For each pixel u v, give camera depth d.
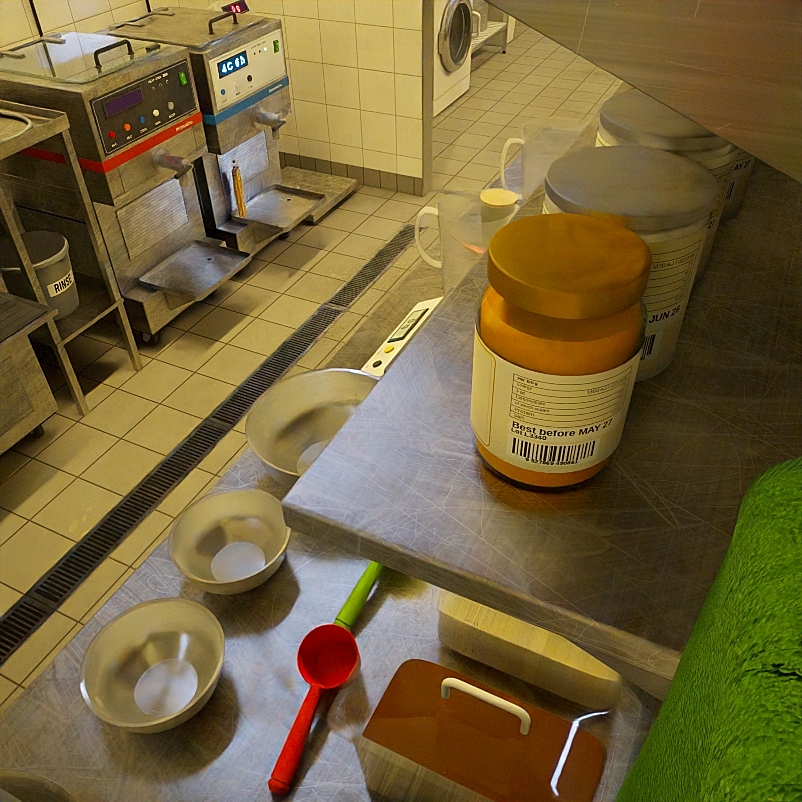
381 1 3.373
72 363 2.863
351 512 0.404
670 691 0.209
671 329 0.467
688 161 0.457
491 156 4.264
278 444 1.162
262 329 3.008
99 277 2.725
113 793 0.795
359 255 3.442
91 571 2.112
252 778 0.803
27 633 1.964
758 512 0.167
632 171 0.448
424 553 0.382
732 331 0.522
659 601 0.357
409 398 0.475
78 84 2.276
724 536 0.386
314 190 3.803
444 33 4.434
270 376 2.769
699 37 0.219
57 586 2.078
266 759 0.818
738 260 0.595
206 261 2.902
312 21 3.583
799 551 0.147
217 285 2.755
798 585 0.141
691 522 0.393
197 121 2.697
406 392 0.480
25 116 2.275
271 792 0.792
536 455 0.392
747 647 0.142
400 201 3.854
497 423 0.394
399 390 0.481
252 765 0.814
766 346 0.508
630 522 0.394
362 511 0.404
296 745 0.799
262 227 3.112
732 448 0.435
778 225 0.637
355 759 0.816
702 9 0.215
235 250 2.928
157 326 2.812
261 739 0.835
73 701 0.874
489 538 0.388
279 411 1.174
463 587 0.380
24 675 1.879
